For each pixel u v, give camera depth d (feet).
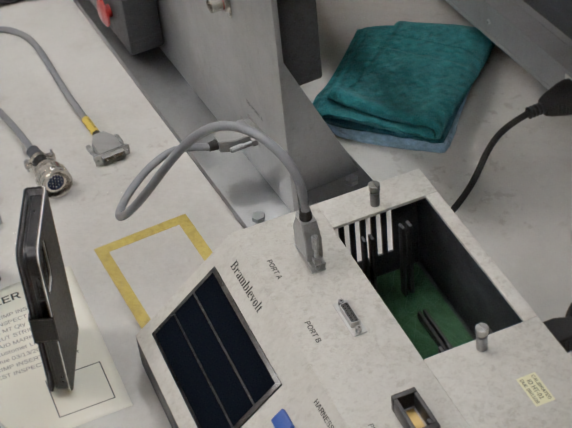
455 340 4.018
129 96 5.171
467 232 3.858
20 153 4.972
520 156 4.716
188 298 3.939
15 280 4.477
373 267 4.004
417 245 4.263
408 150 4.793
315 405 3.474
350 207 3.979
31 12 5.663
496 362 3.493
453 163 4.719
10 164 4.930
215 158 4.791
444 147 4.750
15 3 5.725
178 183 4.769
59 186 4.755
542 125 4.829
